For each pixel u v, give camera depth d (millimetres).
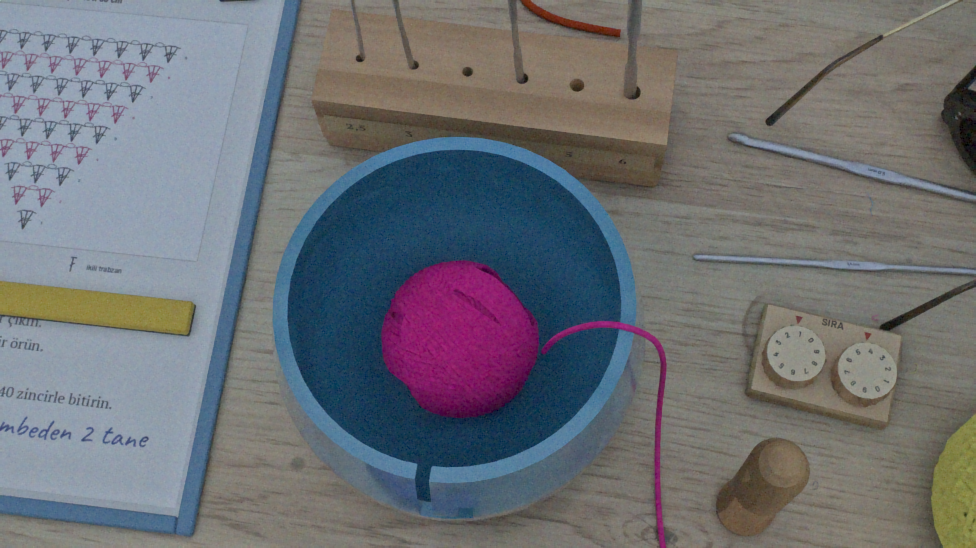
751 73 636
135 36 653
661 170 619
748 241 605
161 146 630
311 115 637
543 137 584
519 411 567
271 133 630
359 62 591
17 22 658
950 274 595
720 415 575
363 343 575
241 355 593
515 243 581
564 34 648
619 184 618
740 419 574
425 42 594
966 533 505
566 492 566
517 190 563
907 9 646
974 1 647
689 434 573
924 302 591
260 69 644
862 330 577
